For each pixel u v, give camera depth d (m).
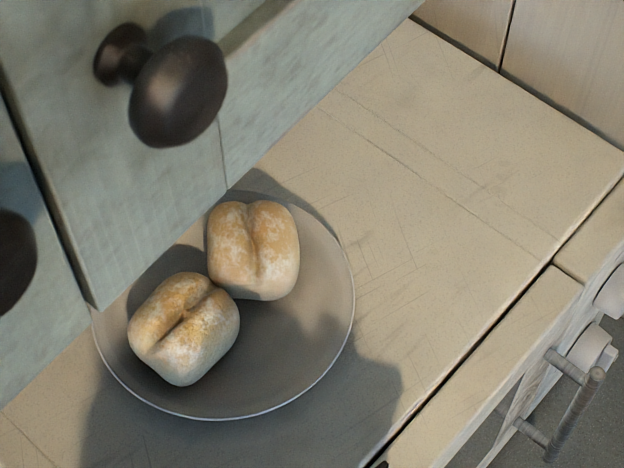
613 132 0.783
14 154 0.268
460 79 0.755
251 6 0.341
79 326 0.350
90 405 0.613
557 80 0.786
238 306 0.643
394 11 0.422
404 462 0.592
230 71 0.338
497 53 0.811
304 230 0.663
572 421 0.727
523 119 0.733
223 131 0.358
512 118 0.733
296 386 0.599
